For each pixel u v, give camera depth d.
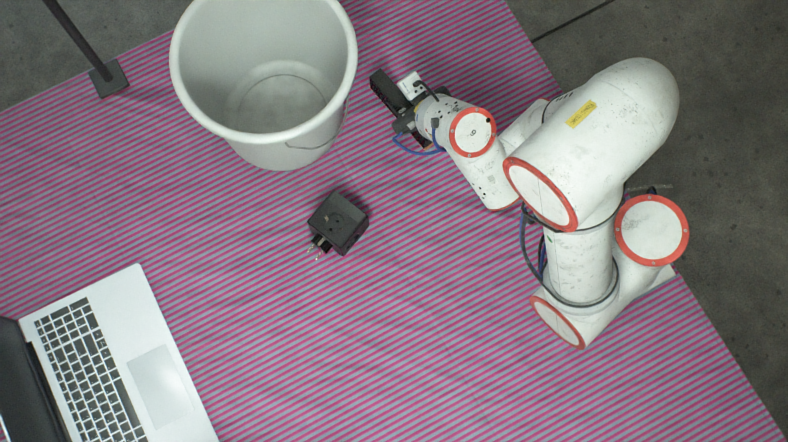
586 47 2.481
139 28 2.499
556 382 1.536
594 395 1.530
